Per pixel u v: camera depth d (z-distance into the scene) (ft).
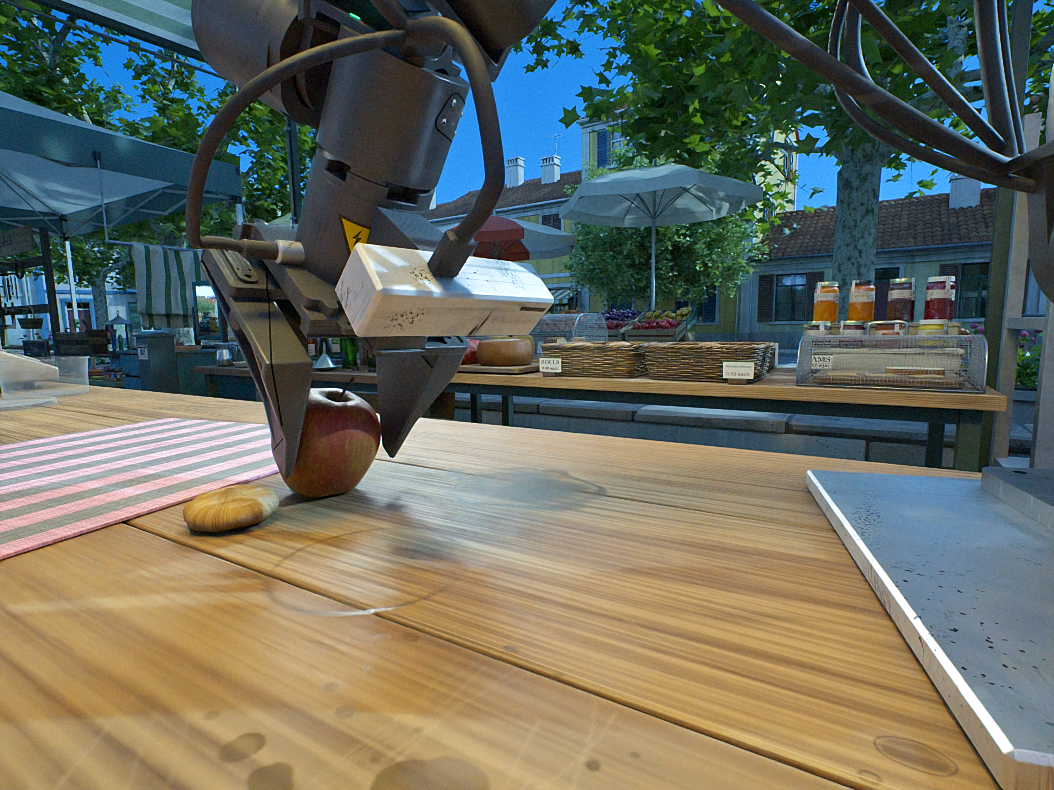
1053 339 3.858
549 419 10.673
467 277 0.720
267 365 0.773
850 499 0.873
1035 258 0.693
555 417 10.609
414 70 0.710
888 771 0.389
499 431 1.666
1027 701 0.406
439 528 0.871
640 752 0.409
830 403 4.346
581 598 0.641
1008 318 4.991
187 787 0.384
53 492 1.072
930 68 0.671
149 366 8.669
